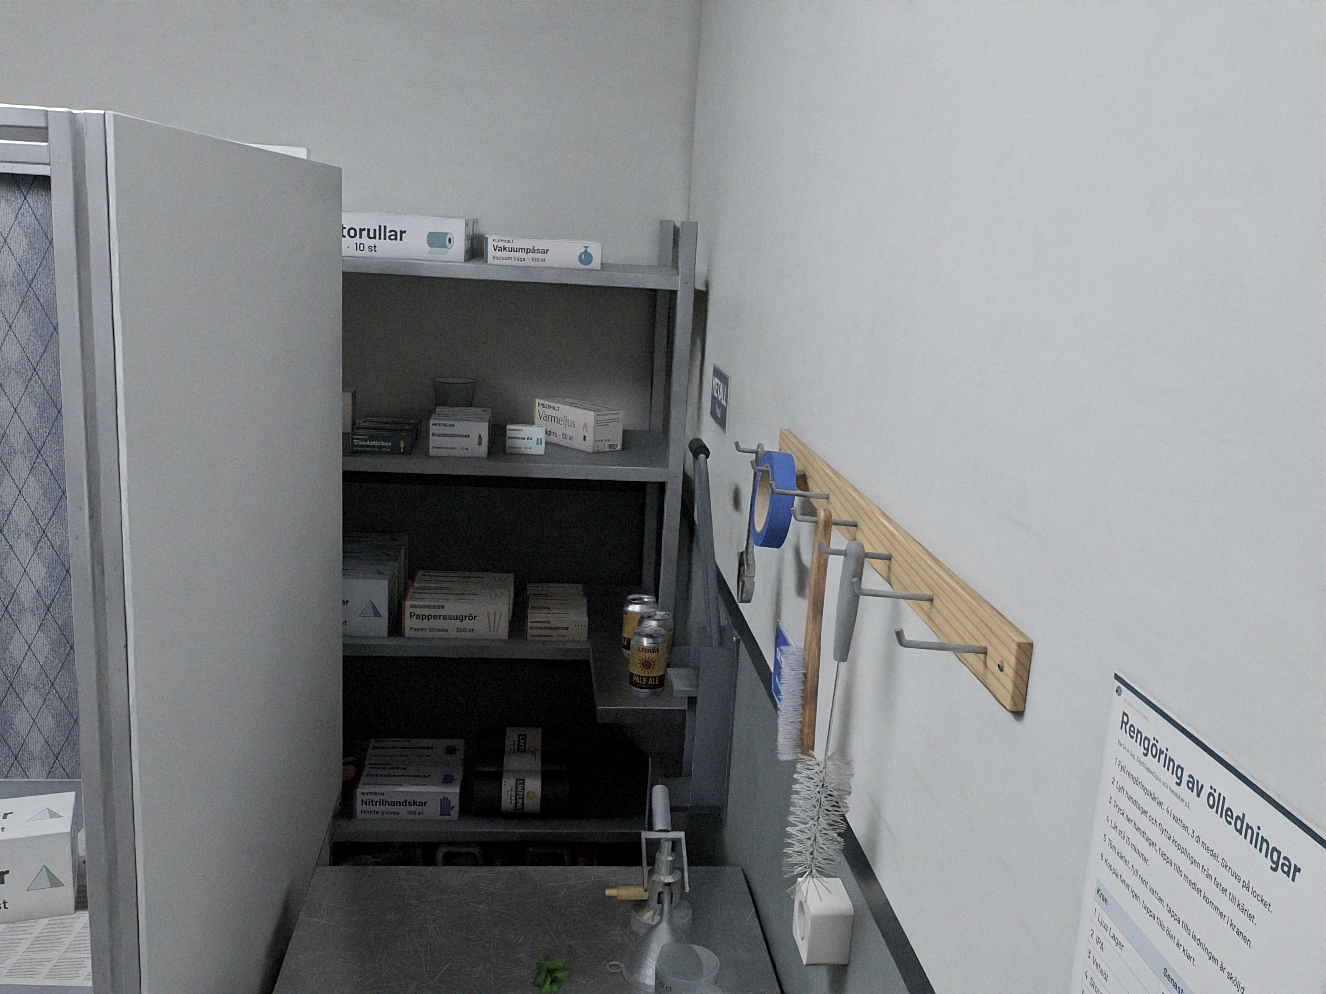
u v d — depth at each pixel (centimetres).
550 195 270.1
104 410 93.5
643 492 287.4
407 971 148.8
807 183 153.3
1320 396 52.1
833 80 141.4
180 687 111.7
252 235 135.2
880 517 113.1
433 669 291.9
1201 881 59.3
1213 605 59.7
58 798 183.0
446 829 252.9
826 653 135.7
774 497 138.5
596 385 280.6
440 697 293.7
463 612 246.3
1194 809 60.2
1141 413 67.3
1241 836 56.2
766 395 175.5
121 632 97.5
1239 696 57.2
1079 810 73.2
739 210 204.6
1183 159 63.8
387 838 251.7
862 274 126.0
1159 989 62.8
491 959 152.2
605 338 278.4
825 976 131.4
